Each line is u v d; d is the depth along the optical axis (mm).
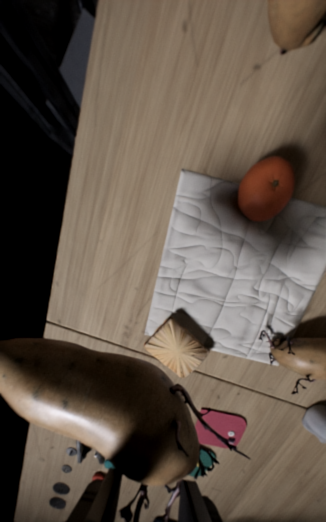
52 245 1046
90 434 78
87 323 263
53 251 1056
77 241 230
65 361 83
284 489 344
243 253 225
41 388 77
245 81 179
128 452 77
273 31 146
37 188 965
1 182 964
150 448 77
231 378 279
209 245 224
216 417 297
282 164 168
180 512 85
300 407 289
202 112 188
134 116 191
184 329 241
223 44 173
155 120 192
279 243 220
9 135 902
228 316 249
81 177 210
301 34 145
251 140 193
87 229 226
